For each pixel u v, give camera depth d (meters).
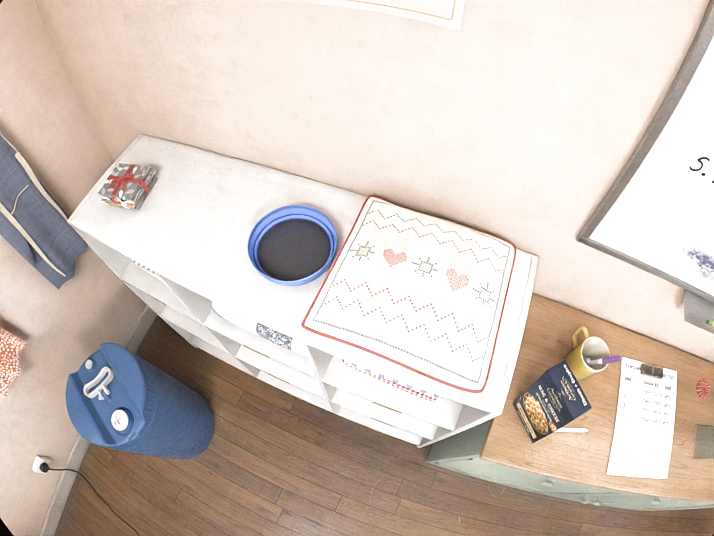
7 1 0.515
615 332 0.834
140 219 0.833
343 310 0.631
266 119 0.773
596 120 0.476
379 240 0.699
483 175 0.674
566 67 0.433
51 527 1.111
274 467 1.466
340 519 1.354
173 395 1.193
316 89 0.657
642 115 0.425
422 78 0.557
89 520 1.222
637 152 0.463
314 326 0.638
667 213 0.517
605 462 0.670
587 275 0.763
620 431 0.701
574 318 0.858
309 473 1.458
